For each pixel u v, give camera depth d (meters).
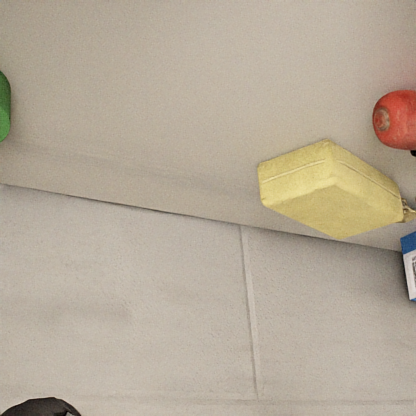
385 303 0.866
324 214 0.663
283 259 0.803
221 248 0.763
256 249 0.787
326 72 0.530
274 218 0.768
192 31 0.475
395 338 0.857
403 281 0.894
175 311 0.710
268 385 0.740
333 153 0.613
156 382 0.675
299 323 0.787
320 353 0.789
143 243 0.715
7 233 0.644
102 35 0.471
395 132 0.537
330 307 0.817
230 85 0.536
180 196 0.701
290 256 0.809
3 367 0.604
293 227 0.794
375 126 0.553
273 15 0.466
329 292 0.823
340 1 0.457
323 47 0.502
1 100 0.489
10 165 0.618
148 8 0.450
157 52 0.493
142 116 0.565
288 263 0.805
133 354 0.672
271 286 0.782
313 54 0.508
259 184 0.642
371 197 0.648
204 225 0.760
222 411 0.703
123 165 0.635
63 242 0.670
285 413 0.741
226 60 0.507
